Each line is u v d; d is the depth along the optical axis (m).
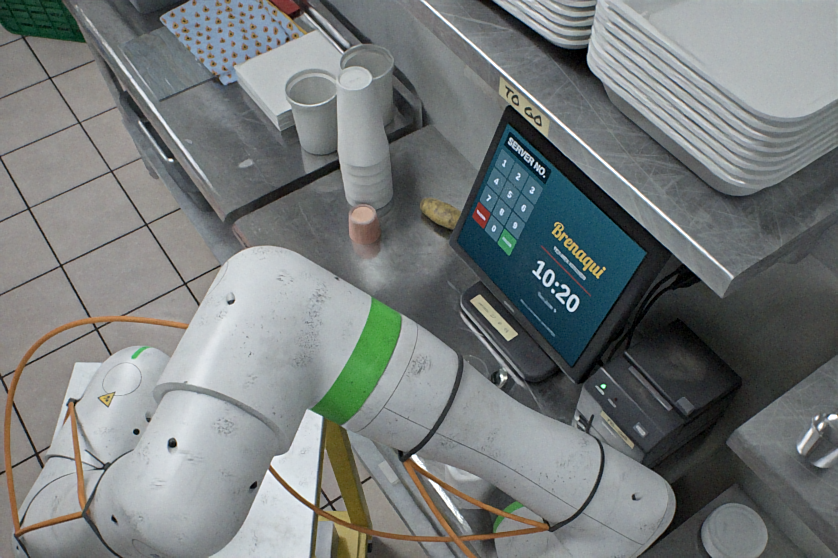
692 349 1.145
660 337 1.154
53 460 0.920
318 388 0.676
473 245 1.268
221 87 1.678
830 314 0.967
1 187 2.722
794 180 0.691
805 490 0.752
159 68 1.707
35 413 2.262
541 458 0.759
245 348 0.619
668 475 1.188
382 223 1.451
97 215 2.653
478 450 0.739
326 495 2.128
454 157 1.538
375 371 0.679
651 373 1.118
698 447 1.212
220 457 0.590
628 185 0.691
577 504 0.774
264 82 1.622
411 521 1.879
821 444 0.732
